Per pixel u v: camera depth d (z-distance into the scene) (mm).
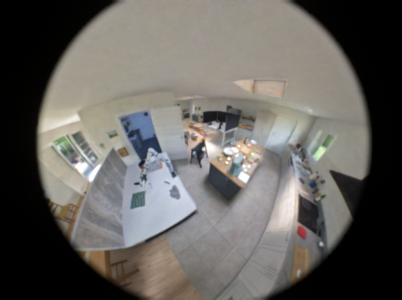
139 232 481
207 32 156
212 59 398
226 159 1652
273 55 200
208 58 386
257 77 578
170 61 386
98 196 380
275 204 1117
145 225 588
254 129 3325
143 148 3415
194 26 123
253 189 1728
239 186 1092
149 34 116
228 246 695
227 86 1277
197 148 2314
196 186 1920
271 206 1203
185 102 8253
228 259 493
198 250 657
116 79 356
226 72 624
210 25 118
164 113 1836
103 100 689
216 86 1369
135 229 494
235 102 4028
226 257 528
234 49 255
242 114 3986
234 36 161
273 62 257
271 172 2152
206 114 4033
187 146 3691
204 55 348
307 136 1628
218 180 1606
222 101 4735
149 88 1044
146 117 3826
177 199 1031
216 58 380
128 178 1200
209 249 674
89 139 1643
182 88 1539
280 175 1838
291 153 1730
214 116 4514
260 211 1179
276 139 2938
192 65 496
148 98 1531
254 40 153
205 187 1899
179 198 1050
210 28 133
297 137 2009
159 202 941
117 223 412
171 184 1273
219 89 1683
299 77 255
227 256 541
